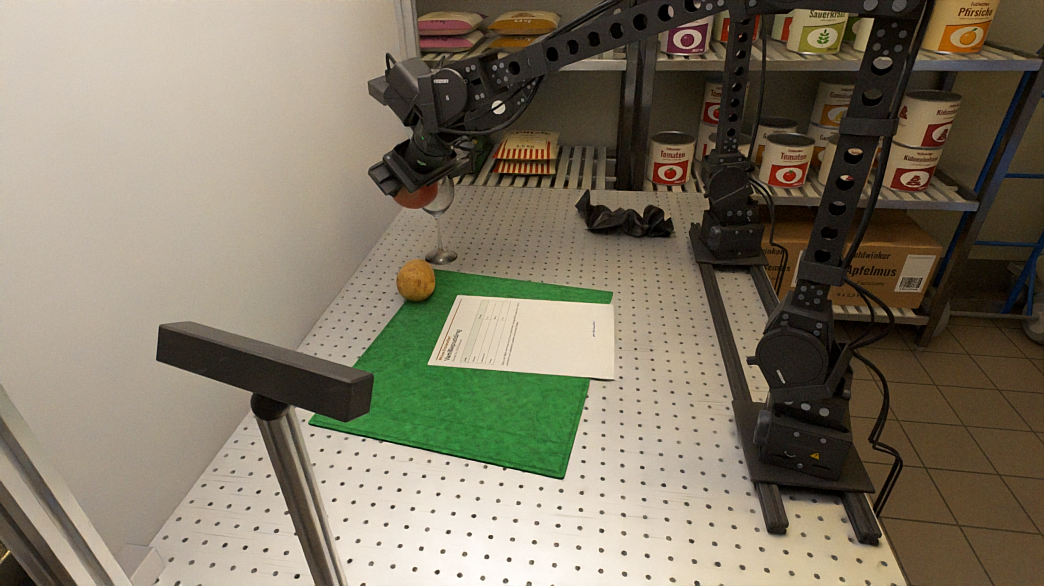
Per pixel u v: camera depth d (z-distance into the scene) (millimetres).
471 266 1206
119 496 621
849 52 1820
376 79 856
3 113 479
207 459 763
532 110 2444
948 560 1490
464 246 1284
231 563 646
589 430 802
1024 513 1601
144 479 655
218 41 737
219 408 782
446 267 1205
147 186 635
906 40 484
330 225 1077
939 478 1707
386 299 1105
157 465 674
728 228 1119
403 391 875
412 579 624
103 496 601
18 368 504
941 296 2070
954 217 2416
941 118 1823
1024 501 1634
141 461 649
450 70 703
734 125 1048
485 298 1088
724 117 1041
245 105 800
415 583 620
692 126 2380
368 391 375
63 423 550
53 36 518
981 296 2519
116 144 591
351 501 712
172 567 644
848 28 1934
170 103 662
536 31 1907
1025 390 2014
